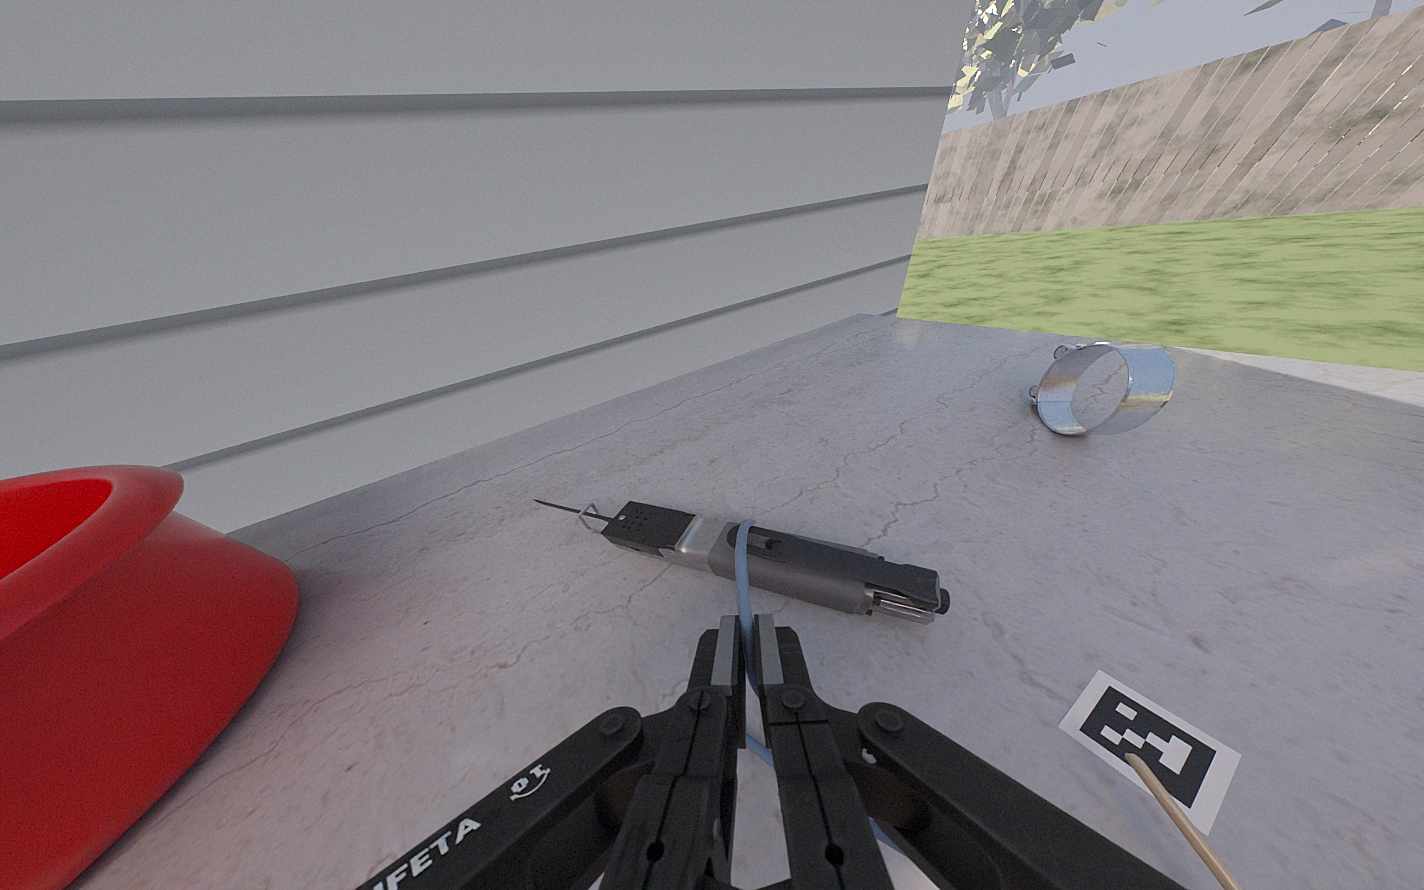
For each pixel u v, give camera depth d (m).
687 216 0.465
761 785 0.136
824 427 0.346
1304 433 0.247
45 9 0.203
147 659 0.156
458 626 0.216
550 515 0.294
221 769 0.169
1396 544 0.176
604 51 0.331
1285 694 0.136
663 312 0.534
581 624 0.205
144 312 0.285
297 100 0.263
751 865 0.120
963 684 0.154
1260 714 0.133
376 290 0.350
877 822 0.063
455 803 0.145
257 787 0.160
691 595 0.211
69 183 0.237
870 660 0.167
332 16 0.250
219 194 0.270
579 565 0.243
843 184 0.563
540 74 0.319
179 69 0.233
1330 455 0.228
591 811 0.067
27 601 0.123
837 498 0.261
